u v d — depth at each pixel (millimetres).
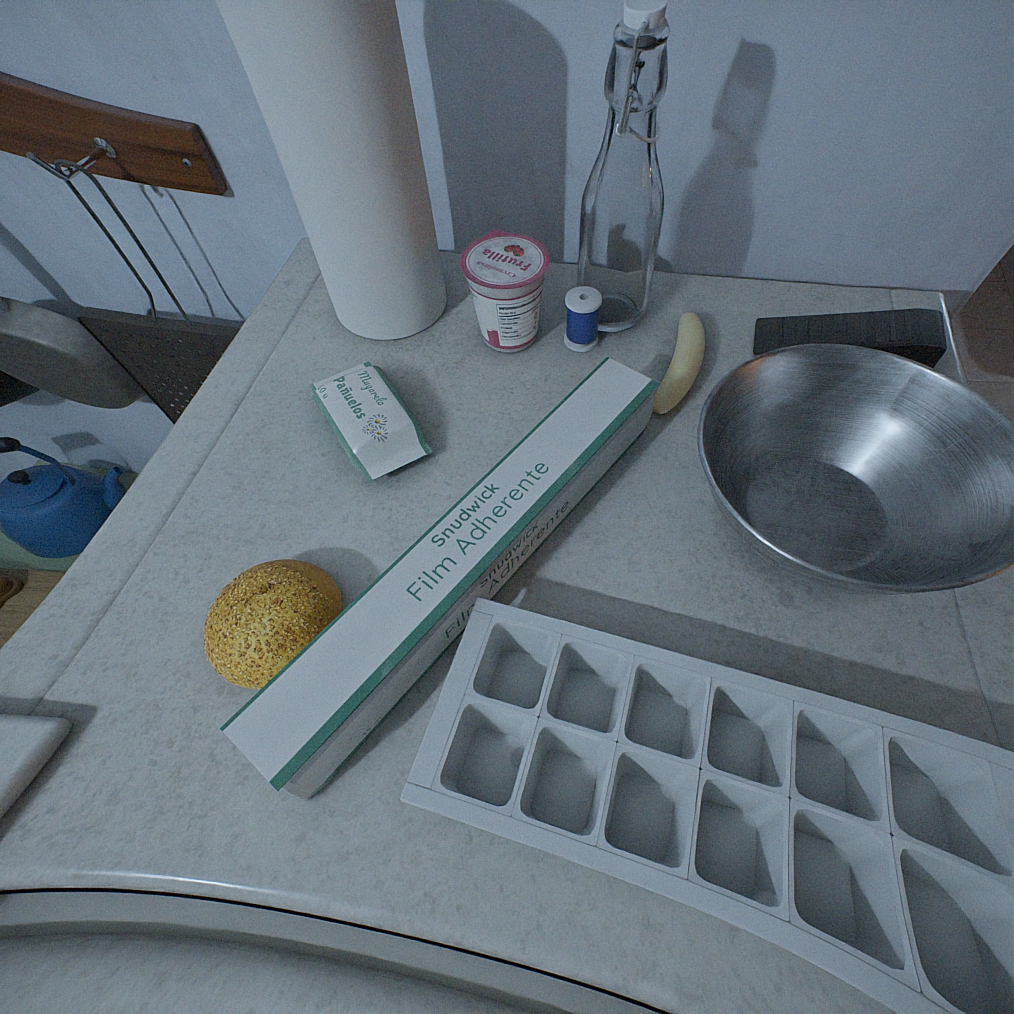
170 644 366
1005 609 365
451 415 464
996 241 569
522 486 369
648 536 398
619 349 500
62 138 653
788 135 524
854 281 616
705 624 363
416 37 520
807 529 384
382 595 330
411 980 287
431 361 498
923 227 566
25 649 368
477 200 620
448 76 536
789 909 260
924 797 310
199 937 303
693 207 585
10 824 321
